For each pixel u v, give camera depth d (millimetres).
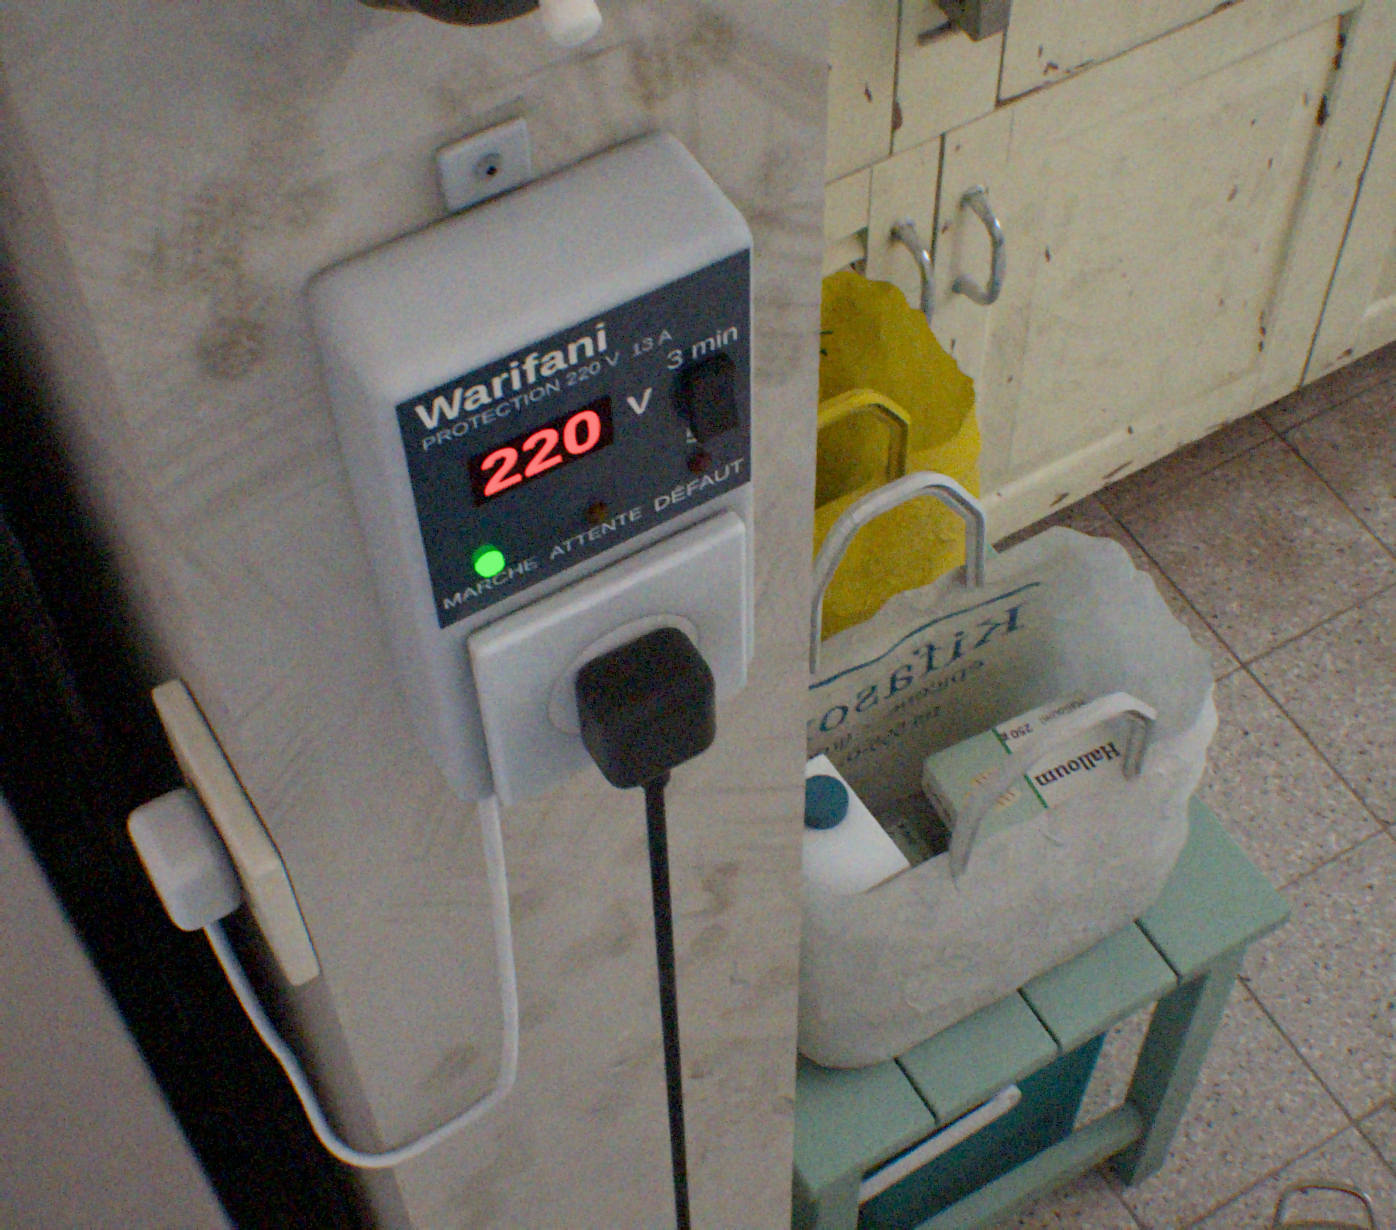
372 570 636
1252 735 2150
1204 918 1521
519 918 854
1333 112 1923
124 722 1399
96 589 1018
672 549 628
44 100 475
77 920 1144
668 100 575
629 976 944
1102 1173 1912
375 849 763
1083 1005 1486
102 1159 991
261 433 585
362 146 531
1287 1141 1925
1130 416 2133
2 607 1877
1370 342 2273
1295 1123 1933
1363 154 1999
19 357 799
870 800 1555
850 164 1631
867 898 1259
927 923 1302
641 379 573
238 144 511
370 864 769
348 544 637
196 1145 1370
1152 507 2303
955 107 1647
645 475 605
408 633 629
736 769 860
